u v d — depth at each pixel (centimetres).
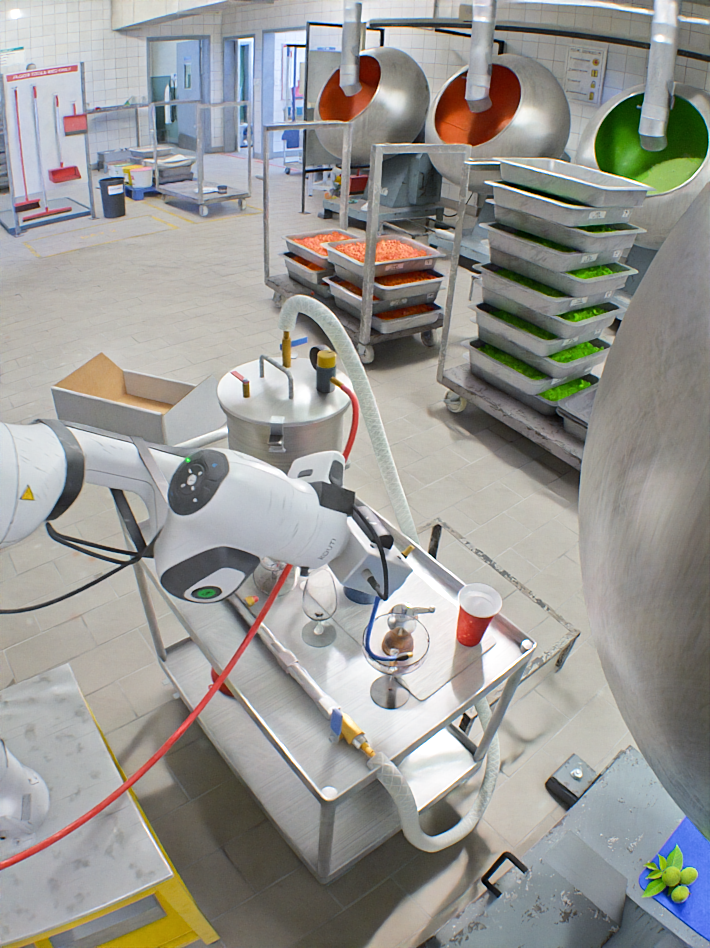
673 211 307.3
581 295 225.4
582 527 61.4
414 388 315.3
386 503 239.6
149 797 139.6
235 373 111.6
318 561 64.0
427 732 93.7
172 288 424.6
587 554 58.9
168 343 349.5
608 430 50.9
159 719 158.9
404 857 130.5
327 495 63.1
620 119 361.3
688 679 39.2
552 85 370.7
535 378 252.3
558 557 218.1
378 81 540.4
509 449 273.7
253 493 55.5
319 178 796.6
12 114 488.7
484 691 101.6
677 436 38.0
